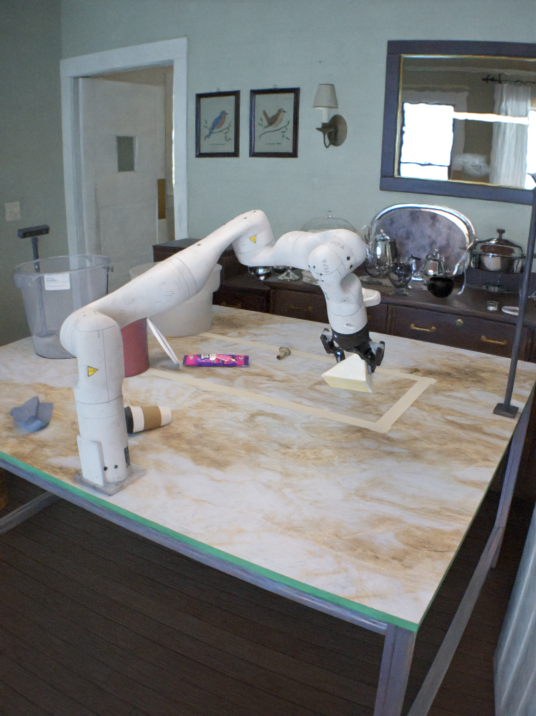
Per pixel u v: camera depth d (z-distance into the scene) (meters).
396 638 0.851
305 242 1.015
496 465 1.228
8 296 3.342
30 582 1.976
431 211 2.667
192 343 1.918
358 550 0.949
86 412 1.013
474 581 1.804
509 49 2.205
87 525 2.337
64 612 1.857
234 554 0.926
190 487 1.105
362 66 2.526
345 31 2.487
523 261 2.276
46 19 2.990
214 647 1.779
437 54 2.346
